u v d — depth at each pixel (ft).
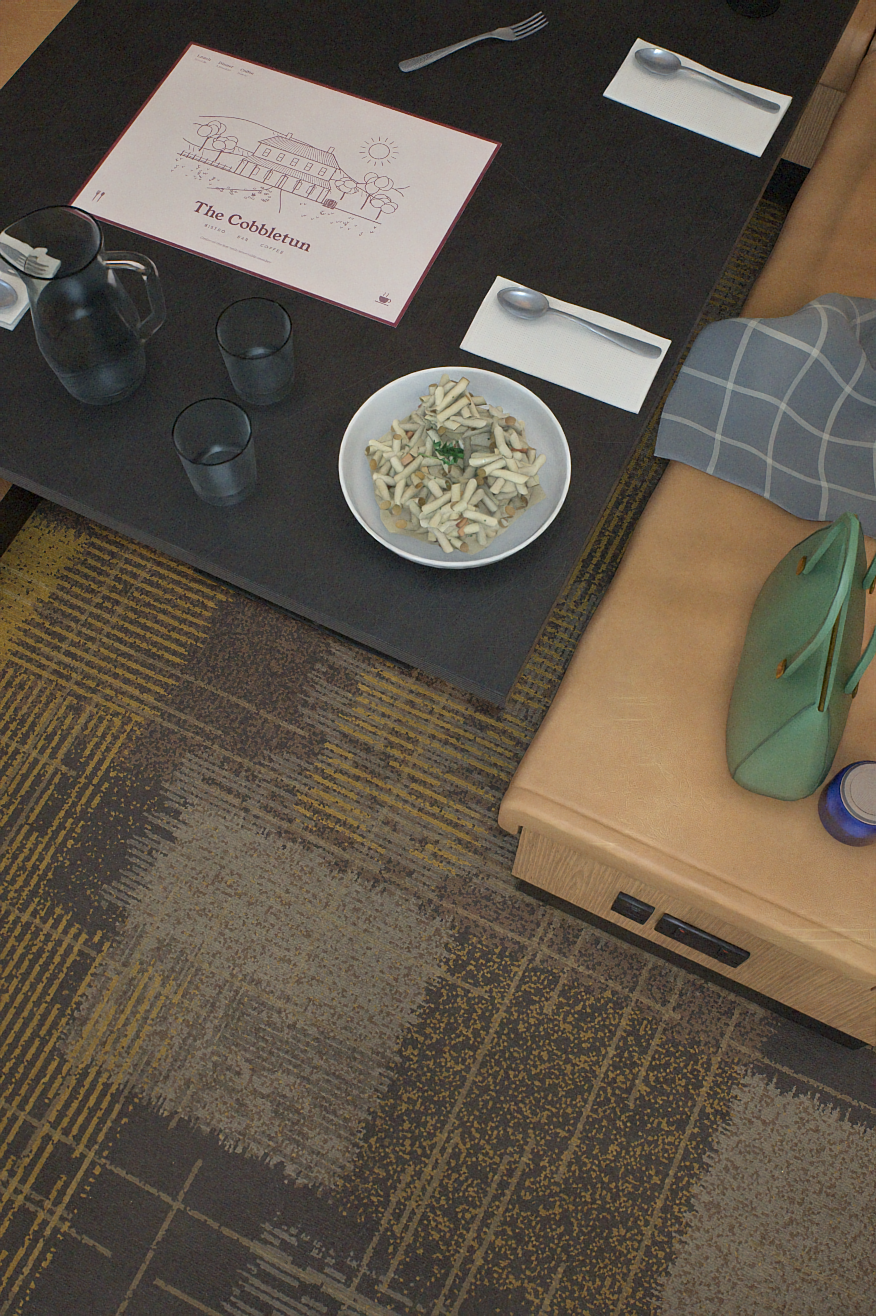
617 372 4.408
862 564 4.547
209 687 6.559
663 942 5.583
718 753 4.918
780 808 4.828
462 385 4.079
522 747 6.438
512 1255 5.493
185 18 5.126
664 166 4.813
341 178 4.773
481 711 6.515
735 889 4.701
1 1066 5.797
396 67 5.016
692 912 4.992
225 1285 5.437
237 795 6.327
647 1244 5.512
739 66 5.033
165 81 4.975
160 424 4.329
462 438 4.197
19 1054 5.819
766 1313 5.401
